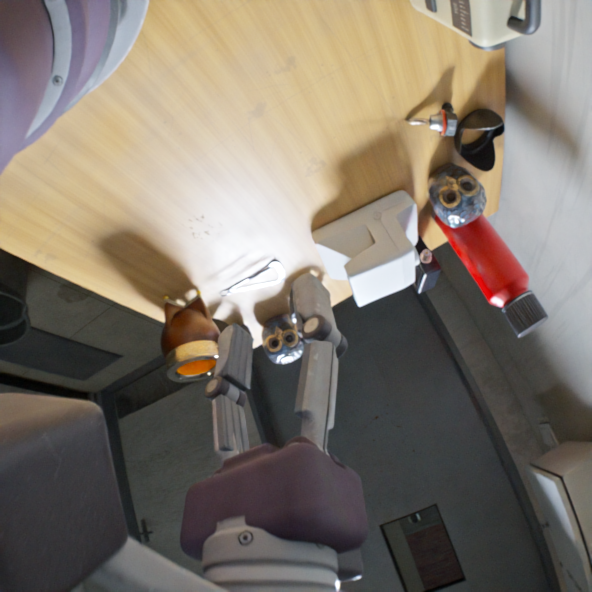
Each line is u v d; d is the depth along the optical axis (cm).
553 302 58.5
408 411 155.5
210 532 9.3
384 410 160.8
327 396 12.2
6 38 6.1
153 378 232.9
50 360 185.1
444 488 135.7
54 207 32.6
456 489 133.1
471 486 130.6
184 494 192.3
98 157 30.2
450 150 43.7
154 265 45.2
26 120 8.8
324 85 31.3
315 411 11.6
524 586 101.0
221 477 10.6
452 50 30.6
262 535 8.2
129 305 50.3
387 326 174.3
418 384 157.7
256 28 25.0
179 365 45.3
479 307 122.4
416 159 43.5
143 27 22.1
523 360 95.2
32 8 7.6
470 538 121.9
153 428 219.0
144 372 234.8
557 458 66.9
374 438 158.3
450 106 35.9
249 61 27.3
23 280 112.1
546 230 49.2
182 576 5.3
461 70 33.0
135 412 230.7
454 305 150.8
